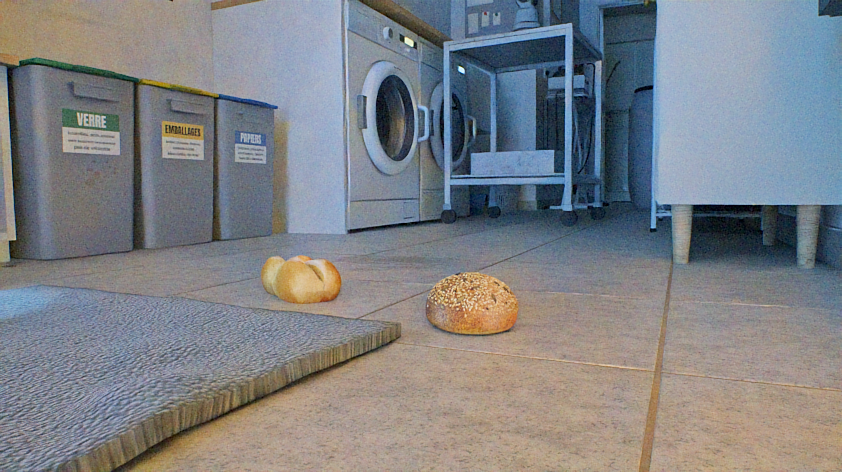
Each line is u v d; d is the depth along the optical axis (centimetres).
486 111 349.0
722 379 44.2
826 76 99.0
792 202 102.8
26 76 124.3
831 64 98.6
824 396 40.0
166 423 32.1
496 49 261.2
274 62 211.1
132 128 146.5
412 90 239.2
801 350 51.7
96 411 33.4
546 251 139.7
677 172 110.5
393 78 227.8
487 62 287.7
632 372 46.3
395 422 36.8
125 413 32.5
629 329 60.7
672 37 109.0
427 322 65.1
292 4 205.9
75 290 76.4
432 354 52.2
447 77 253.8
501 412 38.3
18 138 127.8
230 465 31.0
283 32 208.4
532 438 34.2
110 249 142.5
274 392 42.5
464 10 443.1
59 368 44.4
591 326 62.3
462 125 298.8
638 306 72.6
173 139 158.4
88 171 135.9
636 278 95.6
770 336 56.9
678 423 36.0
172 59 205.8
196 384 37.3
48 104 126.0
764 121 103.6
